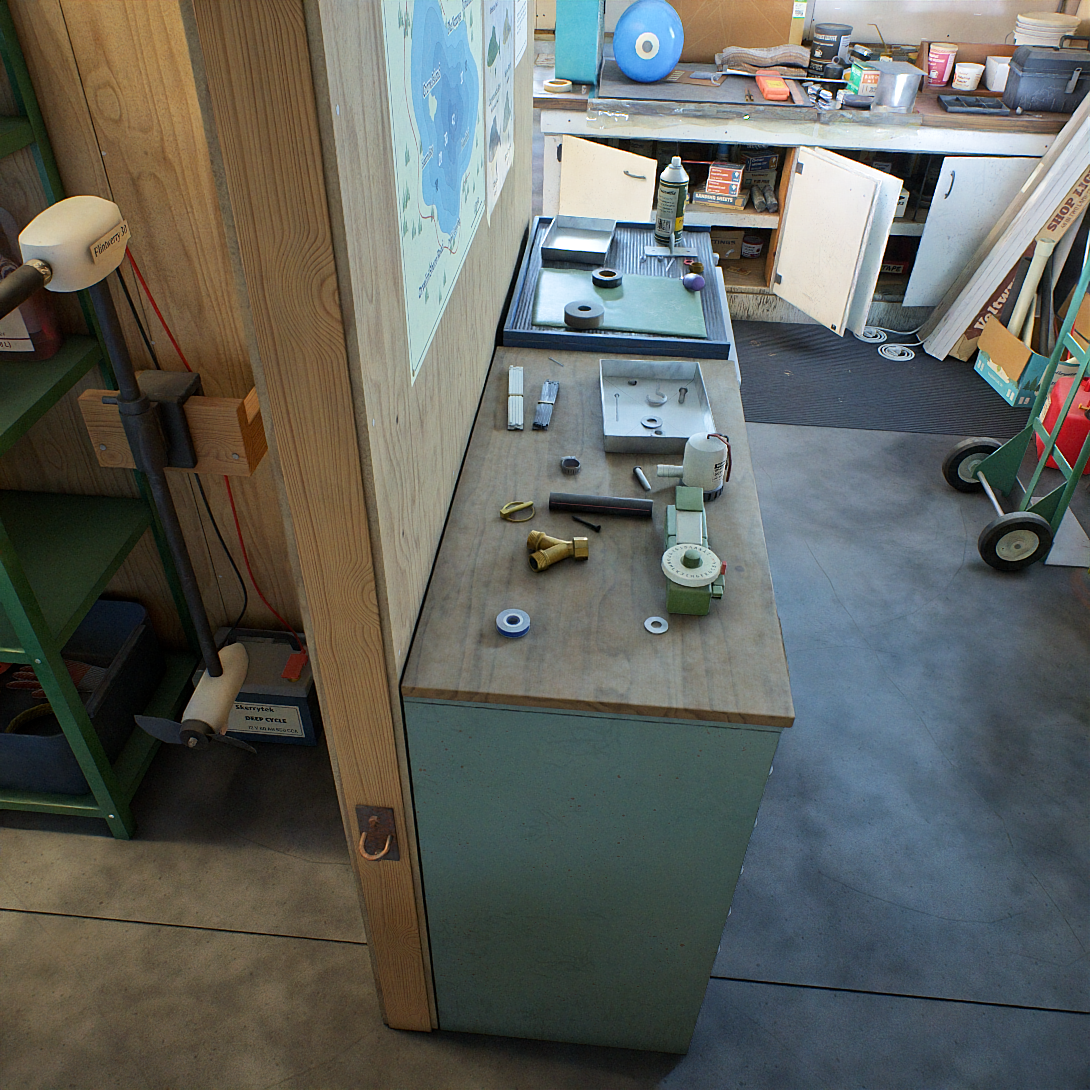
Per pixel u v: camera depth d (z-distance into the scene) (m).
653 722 1.058
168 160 1.482
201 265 1.592
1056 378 3.349
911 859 1.926
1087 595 2.613
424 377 1.077
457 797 1.184
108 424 1.570
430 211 1.029
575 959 1.427
